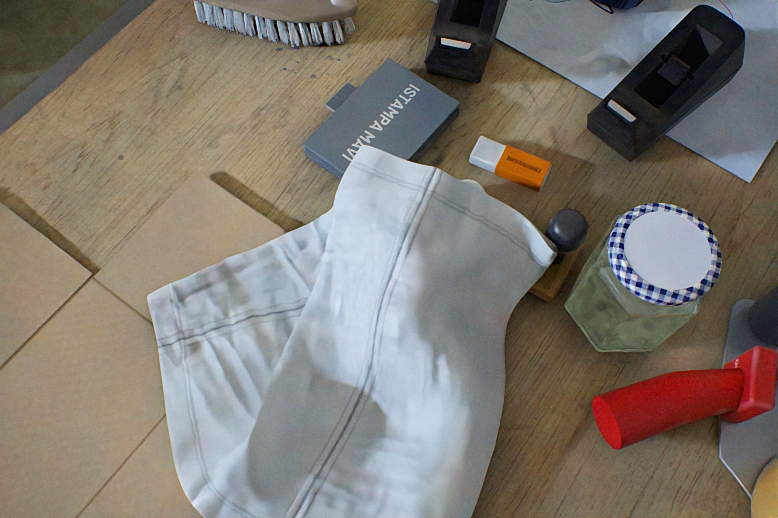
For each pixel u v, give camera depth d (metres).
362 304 0.470
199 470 0.448
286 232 0.519
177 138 0.560
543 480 0.453
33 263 0.510
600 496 0.449
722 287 0.510
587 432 0.466
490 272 0.479
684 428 0.468
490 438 0.449
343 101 0.557
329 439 0.457
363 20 0.612
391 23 0.611
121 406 0.469
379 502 0.435
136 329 0.491
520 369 0.484
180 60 0.592
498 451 0.461
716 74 0.543
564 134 0.565
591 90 0.581
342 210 0.470
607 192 0.543
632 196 0.541
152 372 0.478
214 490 0.437
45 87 0.579
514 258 0.478
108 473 0.451
